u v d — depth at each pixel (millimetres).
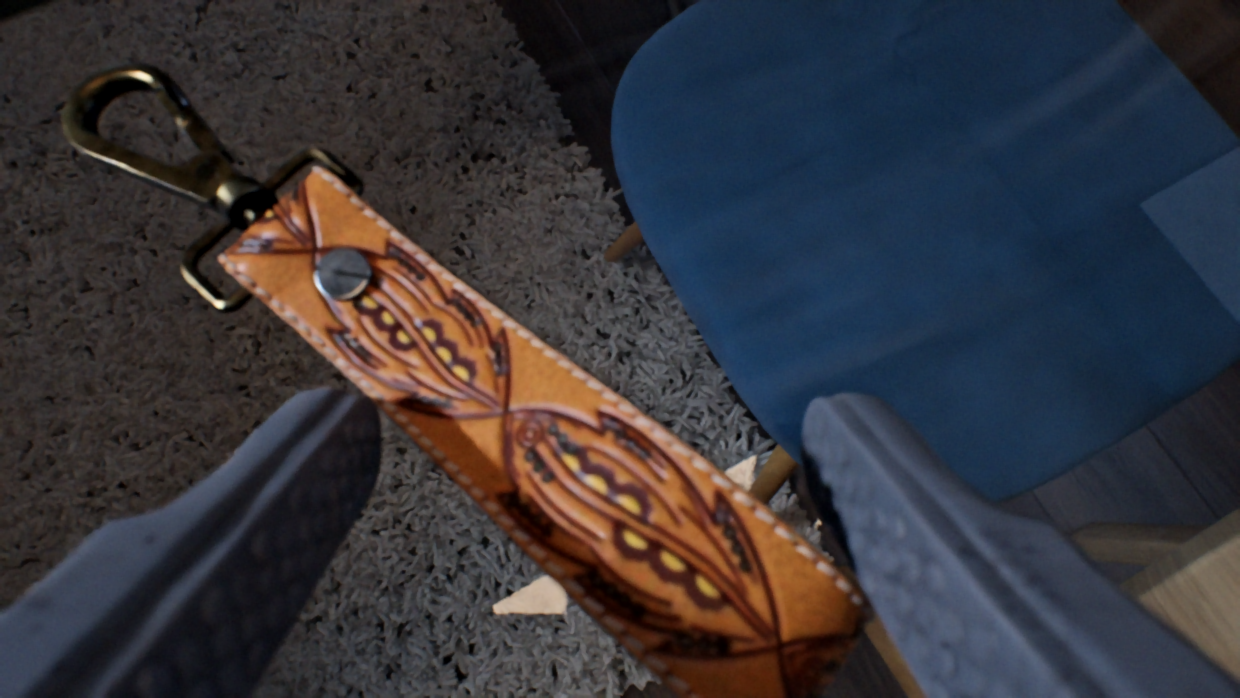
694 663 77
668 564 80
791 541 81
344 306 110
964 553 63
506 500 89
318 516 79
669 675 77
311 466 77
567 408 93
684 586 79
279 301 110
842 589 82
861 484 81
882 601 76
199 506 65
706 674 77
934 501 71
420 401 101
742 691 78
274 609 67
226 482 70
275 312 110
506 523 87
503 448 93
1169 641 52
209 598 57
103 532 62
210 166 121
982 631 56
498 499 90
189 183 120
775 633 79
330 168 121
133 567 57
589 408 92
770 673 79
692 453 85
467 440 95
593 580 81
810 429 100
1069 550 63
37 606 53
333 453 84
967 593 60
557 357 98
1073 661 50
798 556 81
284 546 69
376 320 109
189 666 53
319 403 89
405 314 109
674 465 85
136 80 128
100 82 127
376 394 103
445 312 107
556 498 86
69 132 123
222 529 63
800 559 81
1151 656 50
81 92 126
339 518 84
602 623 79
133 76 127
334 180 114
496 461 92
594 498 85
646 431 88
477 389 100
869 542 79
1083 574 60
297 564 73
